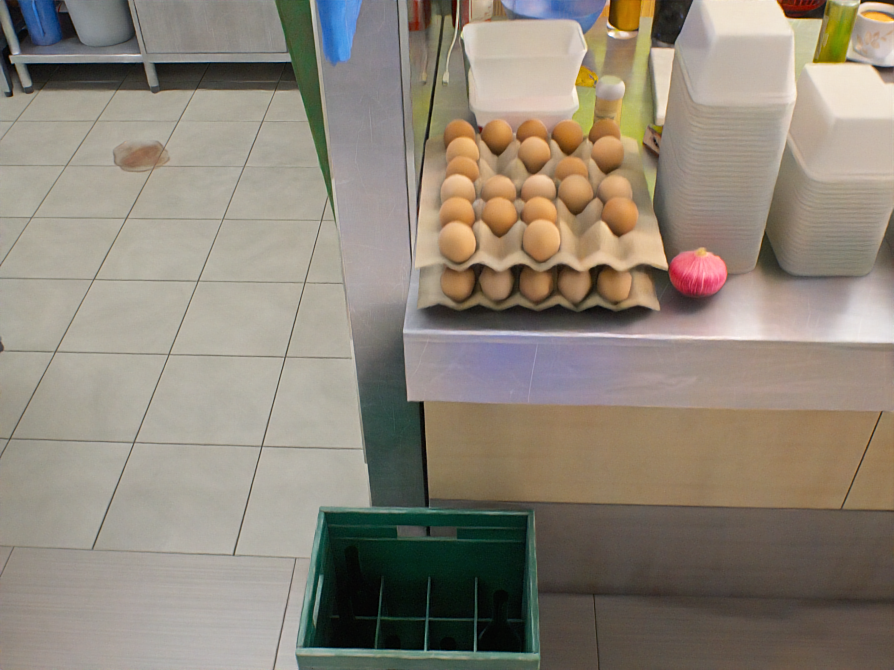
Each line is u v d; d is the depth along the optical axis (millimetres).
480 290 1160
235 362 2354
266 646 1765
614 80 1423
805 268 1200
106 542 1949
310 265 2646
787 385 1164
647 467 1581
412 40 1207
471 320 1151
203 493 2043
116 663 1742
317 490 2044
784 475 1577
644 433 1526
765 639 1754
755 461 1557
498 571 1663
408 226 1348
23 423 2209
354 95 1215
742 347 1126
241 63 3617
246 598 1844
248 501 2027
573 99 1374
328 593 1604
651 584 1801
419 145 1347
